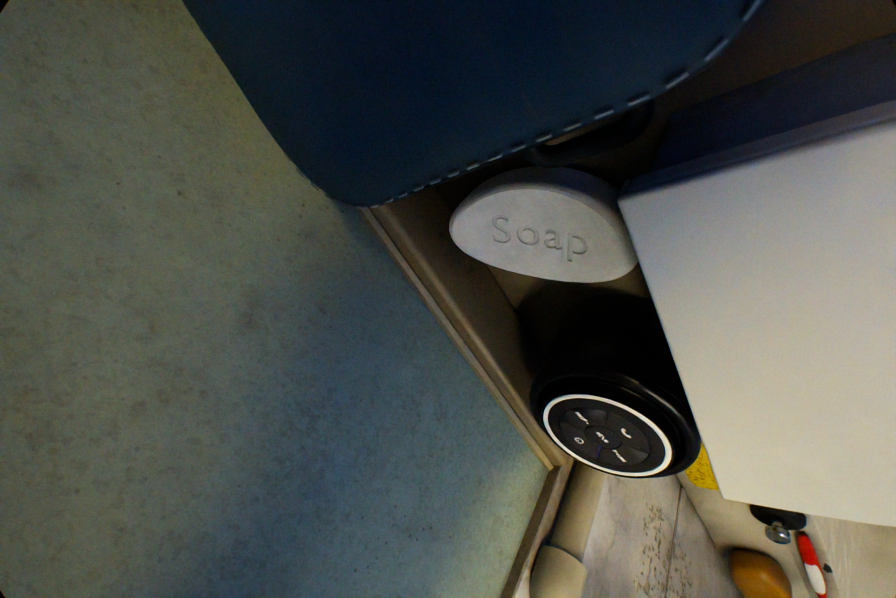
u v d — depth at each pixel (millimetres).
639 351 190
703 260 108
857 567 476
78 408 126
